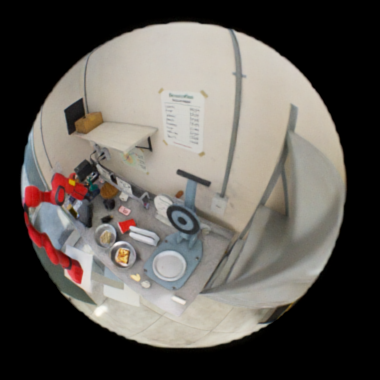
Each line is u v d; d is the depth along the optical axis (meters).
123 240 0.855
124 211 0.999
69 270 0.515
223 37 0.203
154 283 0.666
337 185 0.148
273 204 0.606
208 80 0.412
